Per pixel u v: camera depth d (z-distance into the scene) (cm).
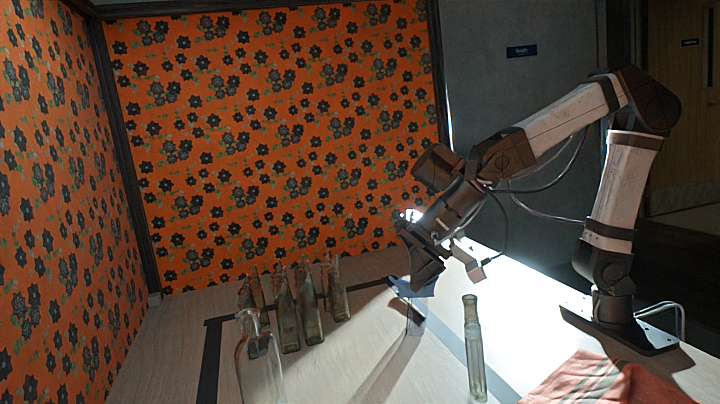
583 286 278.3
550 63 249.0
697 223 380.4
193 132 117.9
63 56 86.5
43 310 60.8
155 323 105.1
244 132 121.4
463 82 233.9
